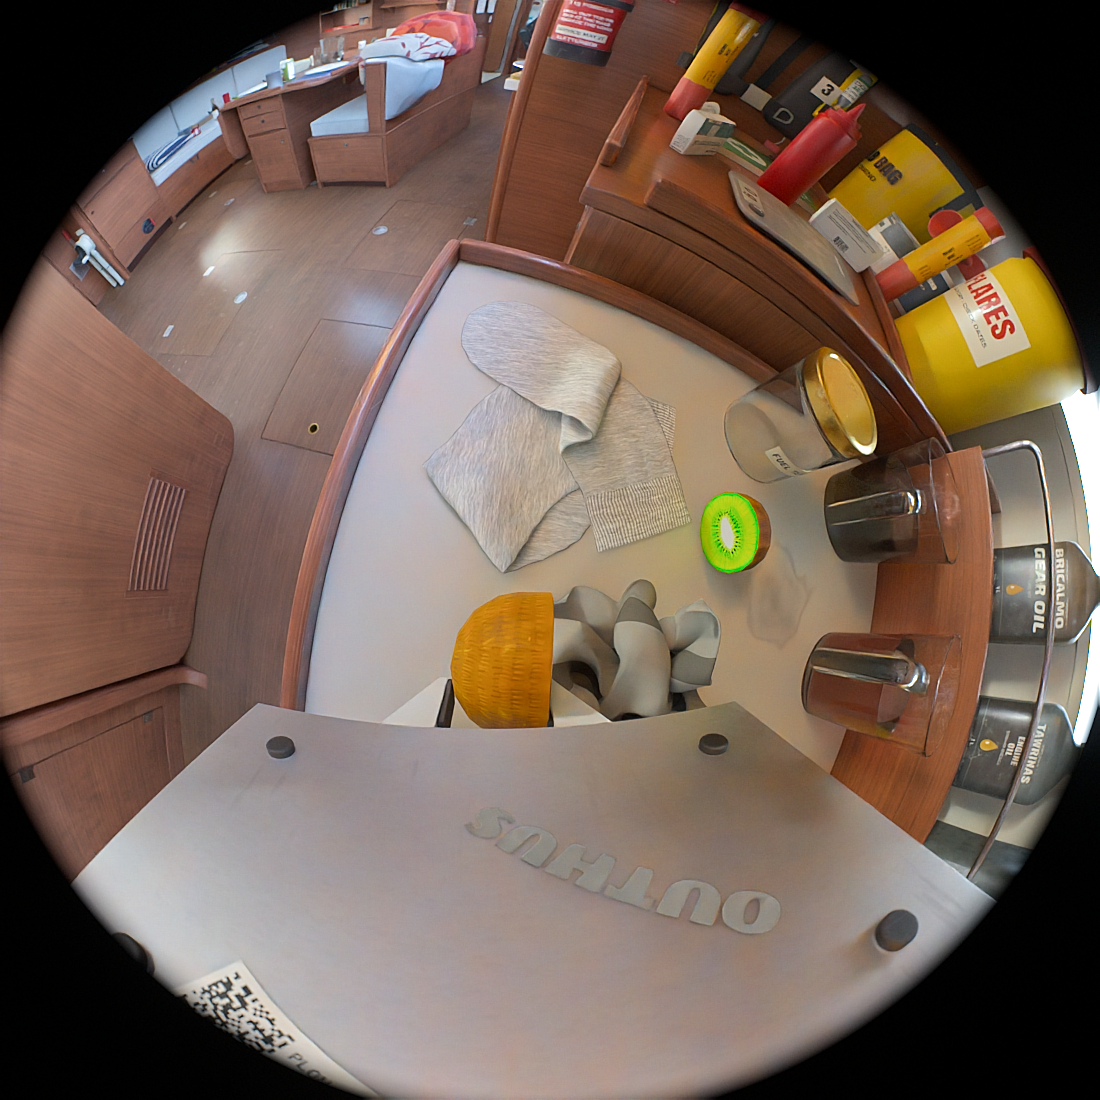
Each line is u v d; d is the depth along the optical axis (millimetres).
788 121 202
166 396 506
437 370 224
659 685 193
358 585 204
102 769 313
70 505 274
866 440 172
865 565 313
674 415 257
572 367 233
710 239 183
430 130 969
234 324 909
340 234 1024
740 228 160
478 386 229
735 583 261
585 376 228
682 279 233
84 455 290
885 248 238
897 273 223
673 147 200
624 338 257
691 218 169
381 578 208
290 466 959
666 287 249
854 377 178
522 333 236
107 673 396
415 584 212
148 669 573
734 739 61
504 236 827
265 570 920
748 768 50
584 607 223
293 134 595
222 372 899
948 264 139
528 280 244
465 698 109
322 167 856
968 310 129
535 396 232
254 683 876
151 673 615
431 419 221
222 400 899
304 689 188
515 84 313
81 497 304
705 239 184
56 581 244
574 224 740
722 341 256
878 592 311
